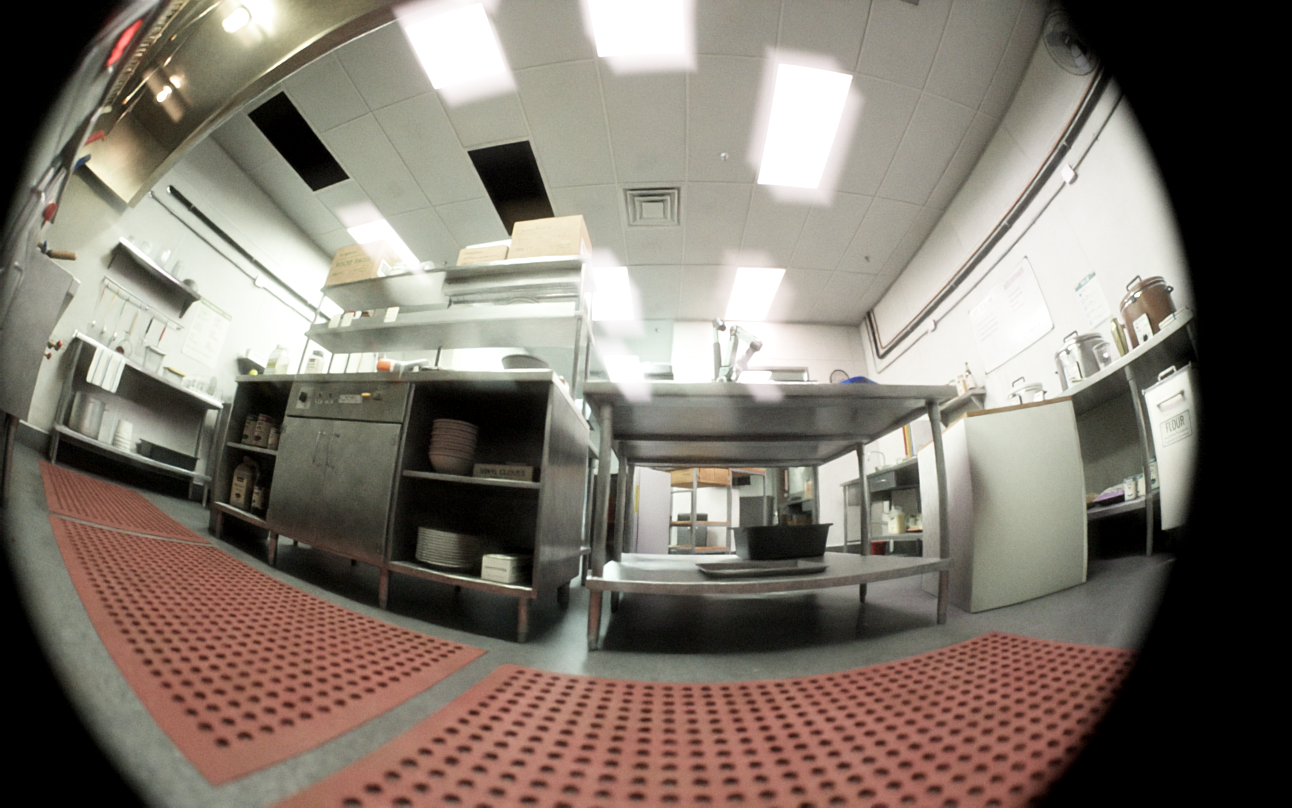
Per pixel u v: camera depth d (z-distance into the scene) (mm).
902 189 2604
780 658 922
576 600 1903
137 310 1763
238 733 255
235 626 580
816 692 627
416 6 920
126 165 1241
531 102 2436
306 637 700
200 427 2464
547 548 1248
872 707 487
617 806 325
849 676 674
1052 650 334
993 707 292
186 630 436
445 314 1995
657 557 2132
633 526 2744
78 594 250
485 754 432
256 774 205
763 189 3038
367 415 1412
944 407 2768
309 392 1508
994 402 2212
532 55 2052
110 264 1408
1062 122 866
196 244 2292
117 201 1325
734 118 2411
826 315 4830
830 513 4215
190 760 151
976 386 2467
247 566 1106
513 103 2441
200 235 2302
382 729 441
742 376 7097
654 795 348
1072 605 475
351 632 849
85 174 908
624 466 1914
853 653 844
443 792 312
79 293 1146
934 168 2257
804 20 1526
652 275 4480
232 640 511
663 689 748
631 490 2509
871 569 1050
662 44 1918
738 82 2110
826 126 2267
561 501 1442
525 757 439
